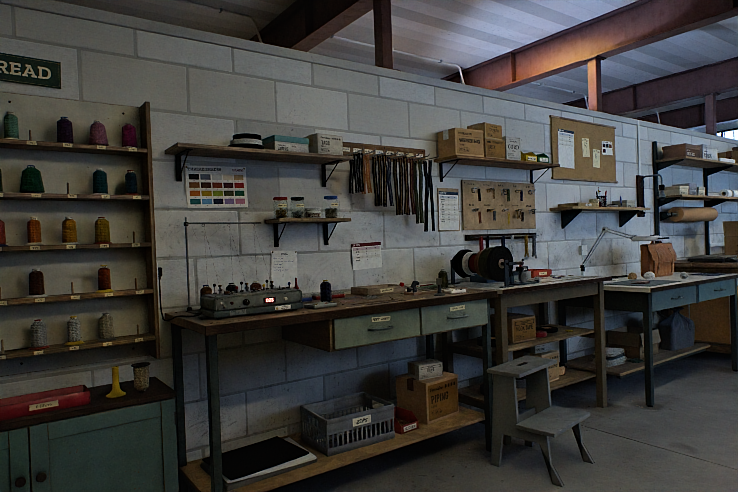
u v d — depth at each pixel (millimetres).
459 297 2700
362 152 3026
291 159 2687
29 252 2093
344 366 2968
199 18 4202
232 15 4170
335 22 3617
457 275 3488
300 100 2823
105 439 1960
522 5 4180
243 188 2625
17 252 2070
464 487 2480
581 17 4453
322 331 2344
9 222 2056
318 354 2871
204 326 1951
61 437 1878
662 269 4289
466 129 3278
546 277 3654
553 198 4100
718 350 4630
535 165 3693
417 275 3286
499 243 3734
